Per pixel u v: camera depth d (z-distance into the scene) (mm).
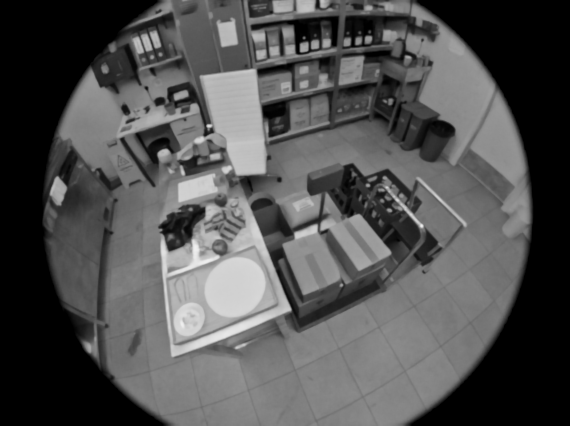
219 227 941
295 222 1830
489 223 1906
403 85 2290
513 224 1688
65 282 1203
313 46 2135
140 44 1598
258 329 1281
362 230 1218
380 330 1438
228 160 1287
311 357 1365
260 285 797
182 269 866
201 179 1190
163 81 2138
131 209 2268
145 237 2028
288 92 2385
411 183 2284
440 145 2262
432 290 1576
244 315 741
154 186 2458
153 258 1881
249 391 1253
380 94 2885
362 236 1194
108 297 1657
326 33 2076
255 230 966
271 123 2609
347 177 2059
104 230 2106
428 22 1858
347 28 2067
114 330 1488
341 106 2794
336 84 2496
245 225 973
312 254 1132
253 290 786
